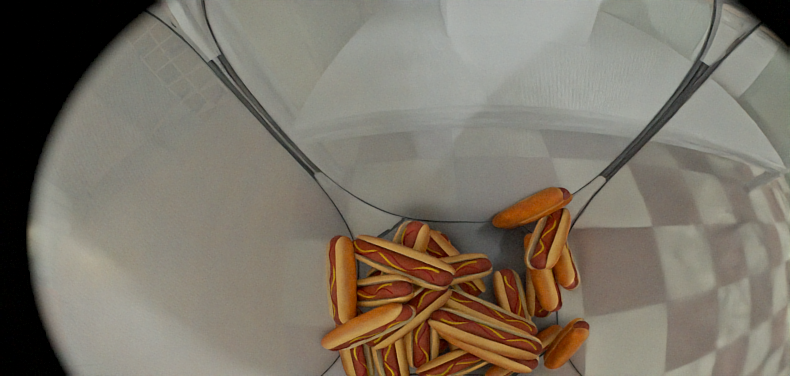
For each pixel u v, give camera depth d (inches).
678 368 5.05
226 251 6.45
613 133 8.06
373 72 5.76
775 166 2.29
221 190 6.07
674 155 6.40
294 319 10.06
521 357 10.97
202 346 4.67
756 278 3.14
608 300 10.69
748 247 3.54
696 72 3.54
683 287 6.05
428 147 10.08
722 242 4.54
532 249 13.23
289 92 6.22
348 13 3.28
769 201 2.73
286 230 10.00
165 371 2.88
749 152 3.06
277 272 9.30
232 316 6.36
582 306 13.03
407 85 6.44
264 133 7.73
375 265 12.73
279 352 8.46
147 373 2.23
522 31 4.01
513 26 3.86
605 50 4.14
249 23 2.67
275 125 7.93
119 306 2.22
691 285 5.69
